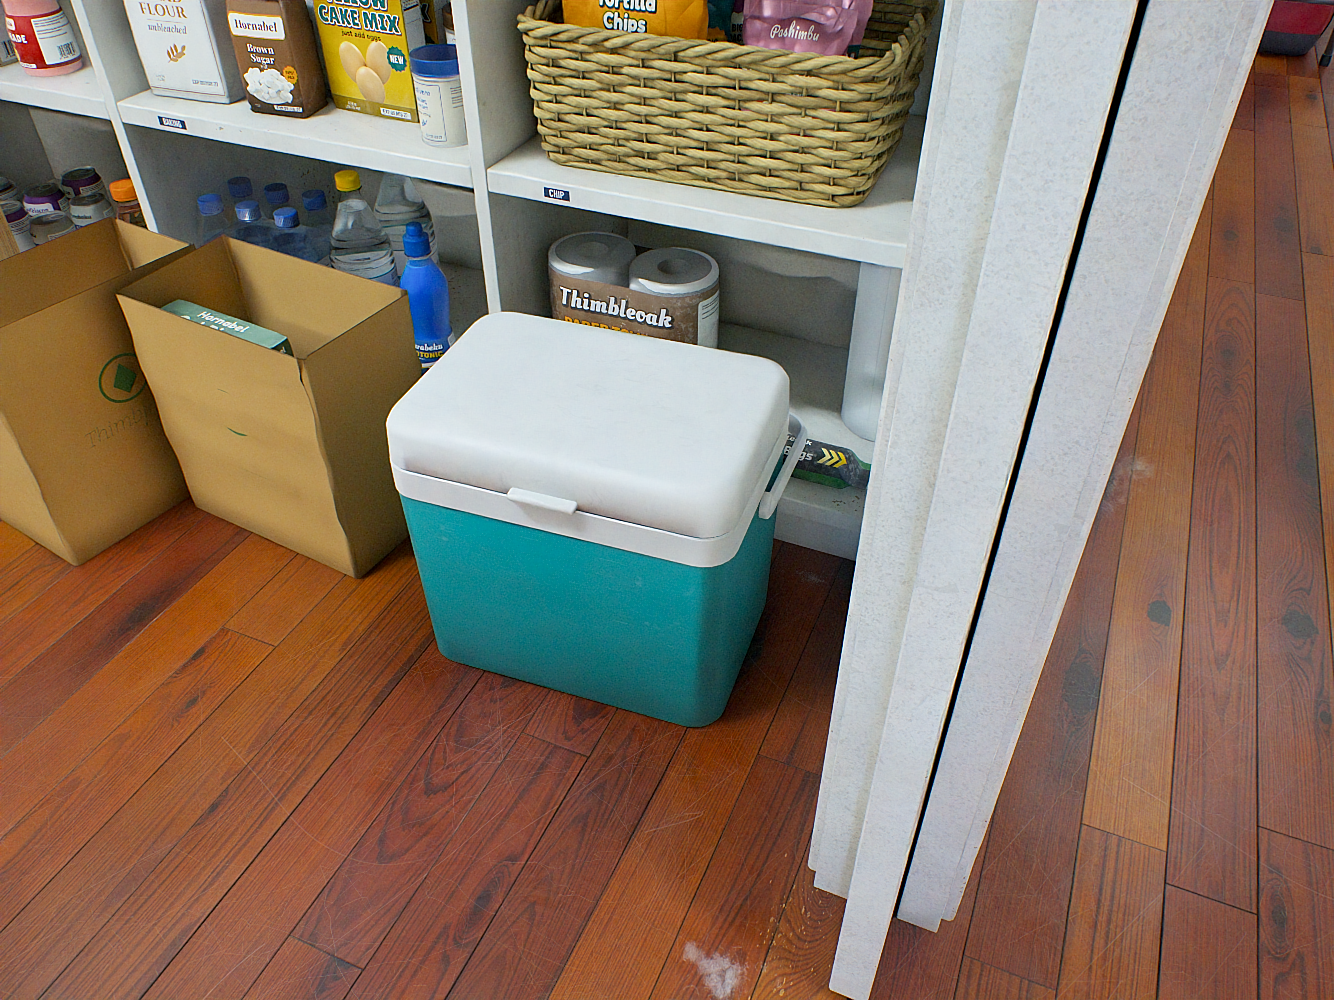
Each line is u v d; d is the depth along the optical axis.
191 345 1.214
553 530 1.022
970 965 0.950
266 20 1.246
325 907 0.993
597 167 1.186
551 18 1.184
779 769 1.114
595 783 1.100
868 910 0.822
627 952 0.959
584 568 1.044
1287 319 1.850
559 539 1.029
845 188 1.096
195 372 1.245
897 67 1.021
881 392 1.344
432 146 1.248
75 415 1.275
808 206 1.119
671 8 1.074
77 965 0.949
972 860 0.918
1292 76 2.872
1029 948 0.963
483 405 1.042
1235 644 1.254
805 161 1.085
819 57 1.009
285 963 0.951
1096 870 1.024
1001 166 0.538
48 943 0.965
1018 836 1.053
